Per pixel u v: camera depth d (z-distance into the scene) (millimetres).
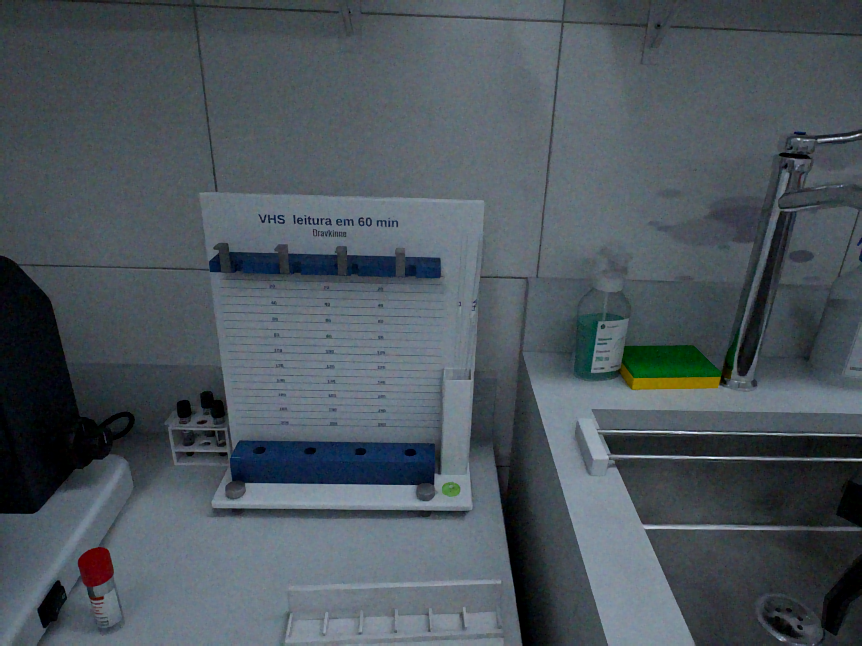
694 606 637
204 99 682
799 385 744
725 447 702
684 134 711
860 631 616
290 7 646
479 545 666
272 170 715
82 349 802
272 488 702
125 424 829
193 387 808
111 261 755
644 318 785
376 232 643
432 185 727
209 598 589
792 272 786
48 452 629
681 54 676
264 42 659
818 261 780
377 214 635
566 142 711
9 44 653
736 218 754
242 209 629
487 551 659
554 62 675
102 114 684
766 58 680
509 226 750
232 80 674
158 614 570
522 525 767
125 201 725
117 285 768
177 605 580
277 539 663
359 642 542
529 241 759
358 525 688
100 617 536
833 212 754
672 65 680
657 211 748
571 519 511
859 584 219
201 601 585
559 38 666
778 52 678
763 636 606
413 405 731
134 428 832
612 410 677
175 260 756
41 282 763
